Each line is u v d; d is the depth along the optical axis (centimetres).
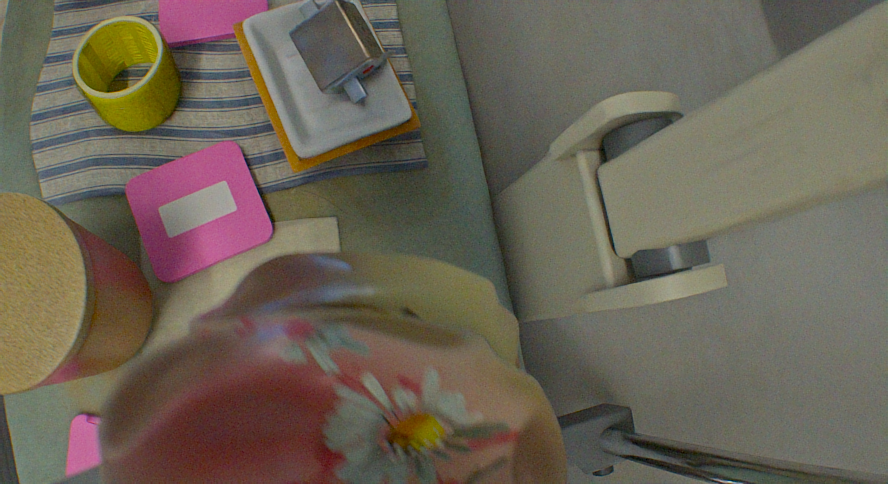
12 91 33.4
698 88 39.4
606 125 27.1
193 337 7.0
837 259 29.4
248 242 35.4
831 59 15.2
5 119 33.0
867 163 14.6
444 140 41.9
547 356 74.1
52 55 34.4
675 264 25.5
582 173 31.0
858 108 14.6
